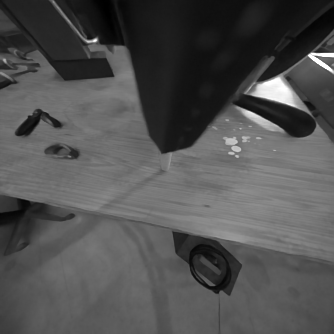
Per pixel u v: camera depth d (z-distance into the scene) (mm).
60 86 300
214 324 539
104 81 321
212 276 433
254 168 172
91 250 682
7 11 194
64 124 218
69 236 718
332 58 380
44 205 816
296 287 612
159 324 536
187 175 163
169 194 147
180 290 598
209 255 451
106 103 260
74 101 262
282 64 287
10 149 183
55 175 159
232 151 189
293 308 571
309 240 123
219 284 422
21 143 190
